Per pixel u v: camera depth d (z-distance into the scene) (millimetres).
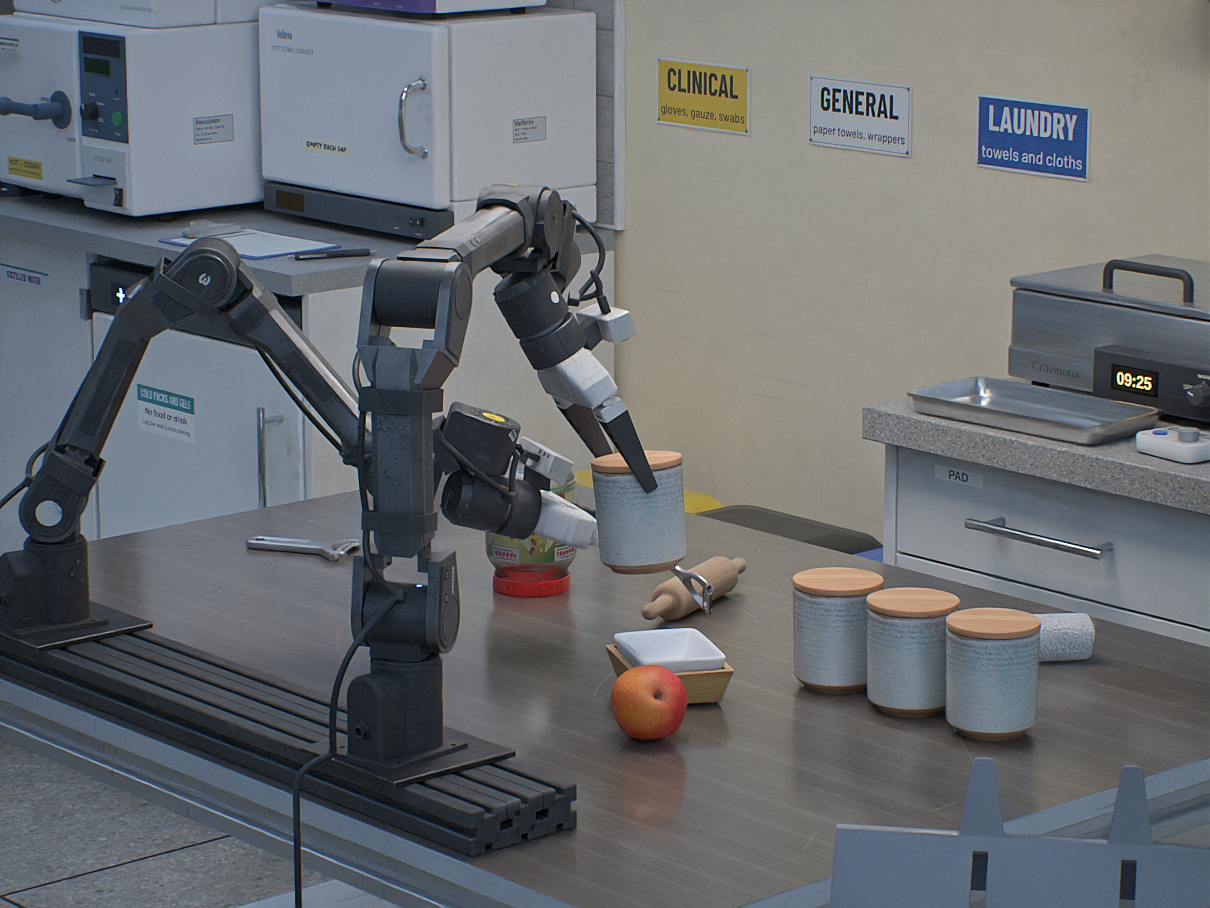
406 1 4970
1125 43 4414
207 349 5041
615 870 2891
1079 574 3862
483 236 3114
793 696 3388
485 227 3137
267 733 3136
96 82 5229
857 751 3213
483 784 3002
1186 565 3742
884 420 4002
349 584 3813
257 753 3156
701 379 5119
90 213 5371
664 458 3348
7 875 5041
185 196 5264
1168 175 4393
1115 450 3789
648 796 3084
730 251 5030
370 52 5043
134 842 5184
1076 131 4494
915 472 4032
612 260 5202
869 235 4811
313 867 3101
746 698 3382
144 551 3960
